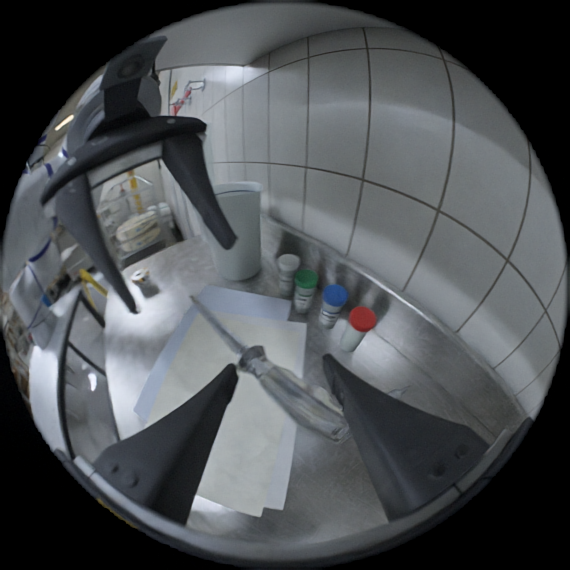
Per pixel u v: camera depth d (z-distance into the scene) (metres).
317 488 0.121
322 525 0.063
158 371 0.239
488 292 0.124
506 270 0.091
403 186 0.178
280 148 0.307
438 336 0.197
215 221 0.079
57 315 0.288
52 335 0.219
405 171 0.164
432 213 0.163
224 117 0.379
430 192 0.152
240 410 0.210
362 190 0.232
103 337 1.130
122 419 0.153
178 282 0.408
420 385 0.218
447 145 0.097
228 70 0.233
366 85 0.114
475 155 0.072
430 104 0.074
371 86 0.111
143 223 1.515
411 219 0.193
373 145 0.177
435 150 0.114
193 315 0.334
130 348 0.261
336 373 0.068
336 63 0.106
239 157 0.430
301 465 0.152
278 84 0.201
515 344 0.079
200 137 0.088
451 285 0.176
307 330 0.317
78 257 1.583
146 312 0.333
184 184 0.079
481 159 0.067
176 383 0.228
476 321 0.149
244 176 0.458
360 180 0.225
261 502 0.102
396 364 0.256
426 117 0.093
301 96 0.195
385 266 0.261
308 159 0.275
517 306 0.079
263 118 0.287
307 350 0.288
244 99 0.283
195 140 0.079
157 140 0.068
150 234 1.729
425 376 0.229
